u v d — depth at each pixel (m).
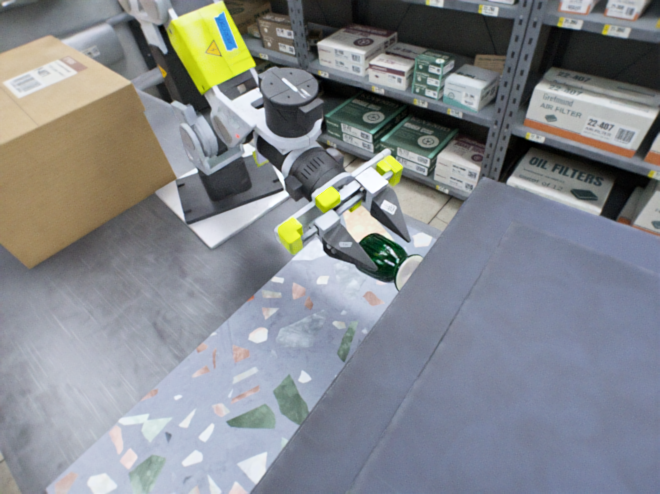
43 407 0.478
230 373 0.483
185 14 0.419
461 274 0.255
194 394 0.470
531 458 0.180
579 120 1.257
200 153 0.599
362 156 2.045
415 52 1.682
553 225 0.275
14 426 0.465
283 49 1.991
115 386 0.487
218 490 0.399
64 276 0.620
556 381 0.202
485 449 0.185
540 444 0.184
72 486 0.414
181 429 0.444
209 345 0.512
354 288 0.548
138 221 0.690
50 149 0.573
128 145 0.659
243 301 0.554
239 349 0.503
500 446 0.185
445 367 0.213
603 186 1.502
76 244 0.667
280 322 0.524
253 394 0.462
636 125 1.157
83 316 0.564
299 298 0.546
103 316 0.561
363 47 1.724
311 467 0.190
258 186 0.692
